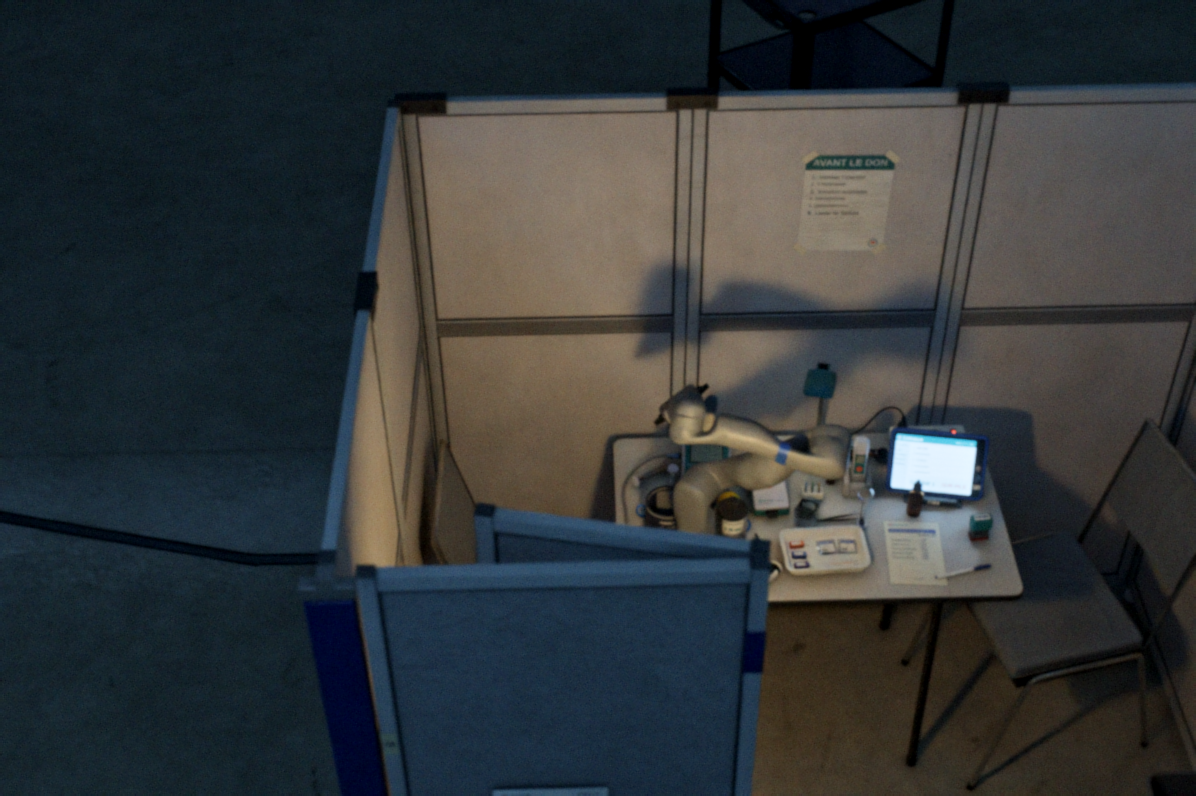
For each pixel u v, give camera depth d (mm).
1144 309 4211
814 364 4312
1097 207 4002
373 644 2741
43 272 6210
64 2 7859
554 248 4041
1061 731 4556
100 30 7646
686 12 7745
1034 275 4136
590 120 3801
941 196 3968
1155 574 4686
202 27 7662
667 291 4139
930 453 4170
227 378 5731
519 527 2741
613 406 4392
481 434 4447
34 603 4939
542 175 3898
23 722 4601
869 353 4292
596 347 4254
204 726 4586
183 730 4576
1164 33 7563
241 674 4727
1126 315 4222
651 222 3997
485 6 7802
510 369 4296
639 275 4103
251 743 4541
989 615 4275
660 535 2703
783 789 4415
